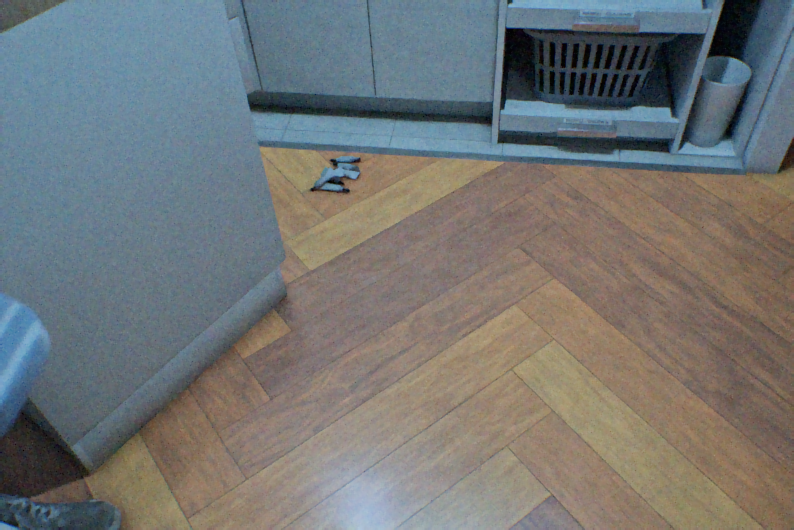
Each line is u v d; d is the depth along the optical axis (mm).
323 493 1463
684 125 2008
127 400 1504
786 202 1936
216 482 1490
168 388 1595
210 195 1432
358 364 1663
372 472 1487
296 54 2099
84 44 1078
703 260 1818
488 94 2100
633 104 2082
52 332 1268
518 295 1773
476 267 1840
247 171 1488
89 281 1283
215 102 1335
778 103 1848
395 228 1945
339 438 1542
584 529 1390
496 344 1681
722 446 1488
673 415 1539
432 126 2226
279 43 2080
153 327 1468
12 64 1006
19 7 981
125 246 1314
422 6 1928
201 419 1589
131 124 1207
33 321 634
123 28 1118
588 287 1779
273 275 1724
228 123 1385
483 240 1900
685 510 1405
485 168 2087
